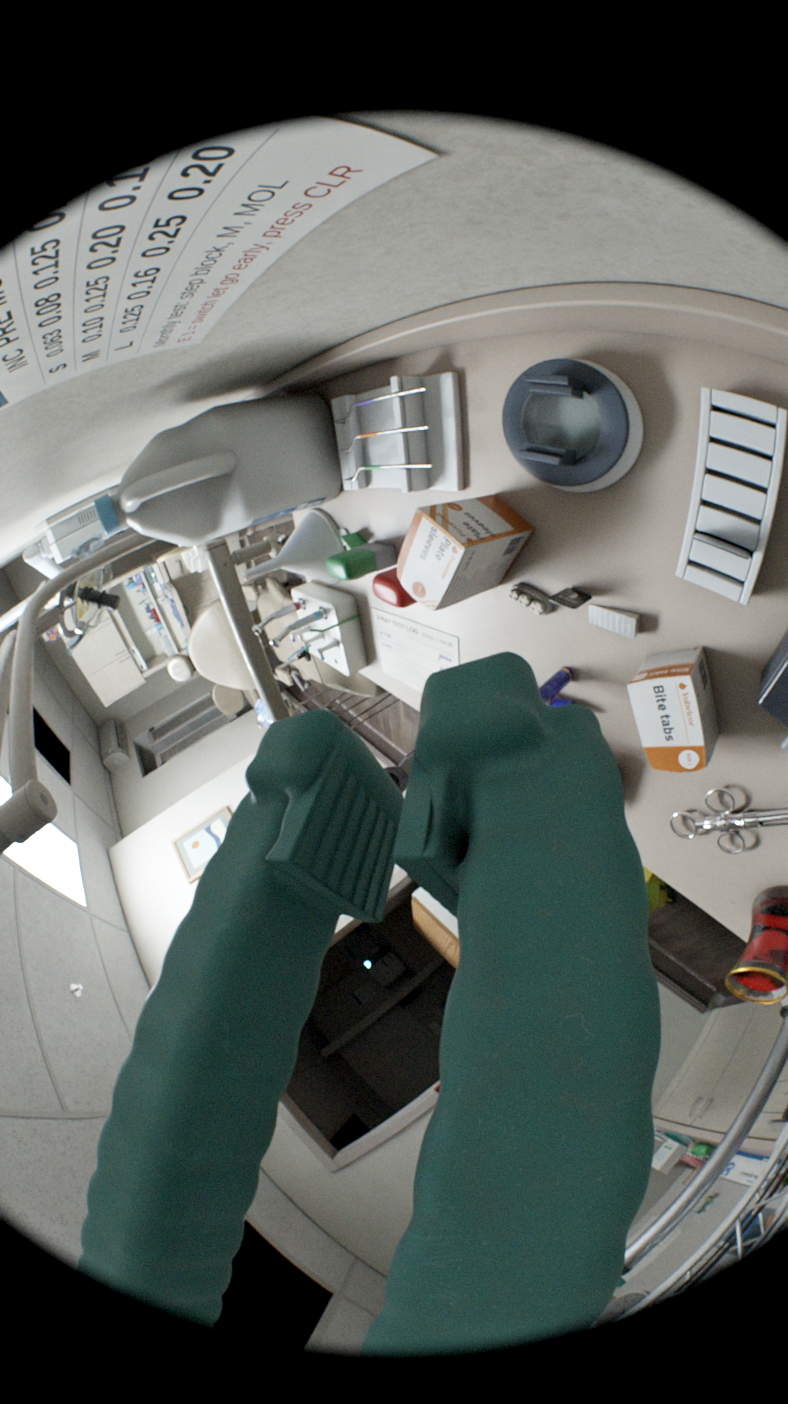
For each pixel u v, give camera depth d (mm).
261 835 80
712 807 215
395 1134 1014
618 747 278
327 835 76
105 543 2726
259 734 3509
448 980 4166
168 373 142
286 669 2264
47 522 644
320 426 288
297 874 71
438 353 176
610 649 239
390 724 2656
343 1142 1558
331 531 410
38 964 815
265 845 78
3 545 572
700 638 177
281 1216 536
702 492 115
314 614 479
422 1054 3454
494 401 181
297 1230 481
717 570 141
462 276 77
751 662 154
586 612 238
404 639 439
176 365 134
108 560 627
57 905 1216
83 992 967
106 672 2599
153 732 3723
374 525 359
